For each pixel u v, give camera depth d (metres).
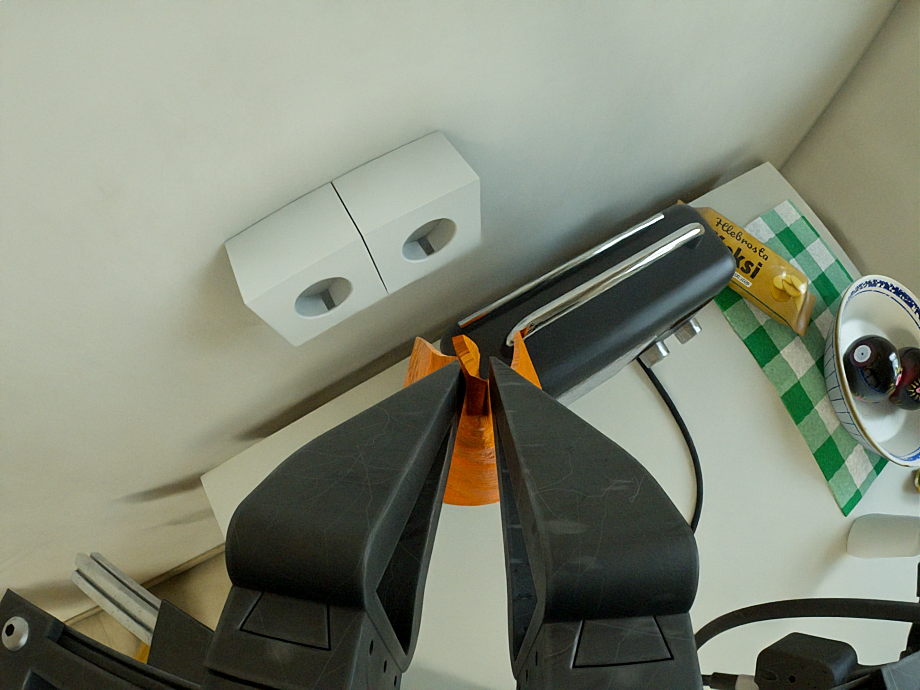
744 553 0.374
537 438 0.072
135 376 0.292
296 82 0.179
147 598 0.374
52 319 0.197
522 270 0.531
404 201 0.241
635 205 0.534
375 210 0.240
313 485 0.057
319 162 0.233
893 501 0.365
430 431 0.077
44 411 0.249
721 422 0.420
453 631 0.374
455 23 0.191
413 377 0.226
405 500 0.063
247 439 0.526
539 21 0.212
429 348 0.188
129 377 0.288
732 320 0.451
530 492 0.057
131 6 0.103
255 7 0.134
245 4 0.131
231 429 0.475
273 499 0.053
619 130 0.358
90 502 0.414
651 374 0.433
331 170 0.244
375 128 0.233
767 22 0.286
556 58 0.246
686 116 0.388
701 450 0.413
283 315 0.258
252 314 0.321
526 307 0.306
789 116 0.522
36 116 0.110
